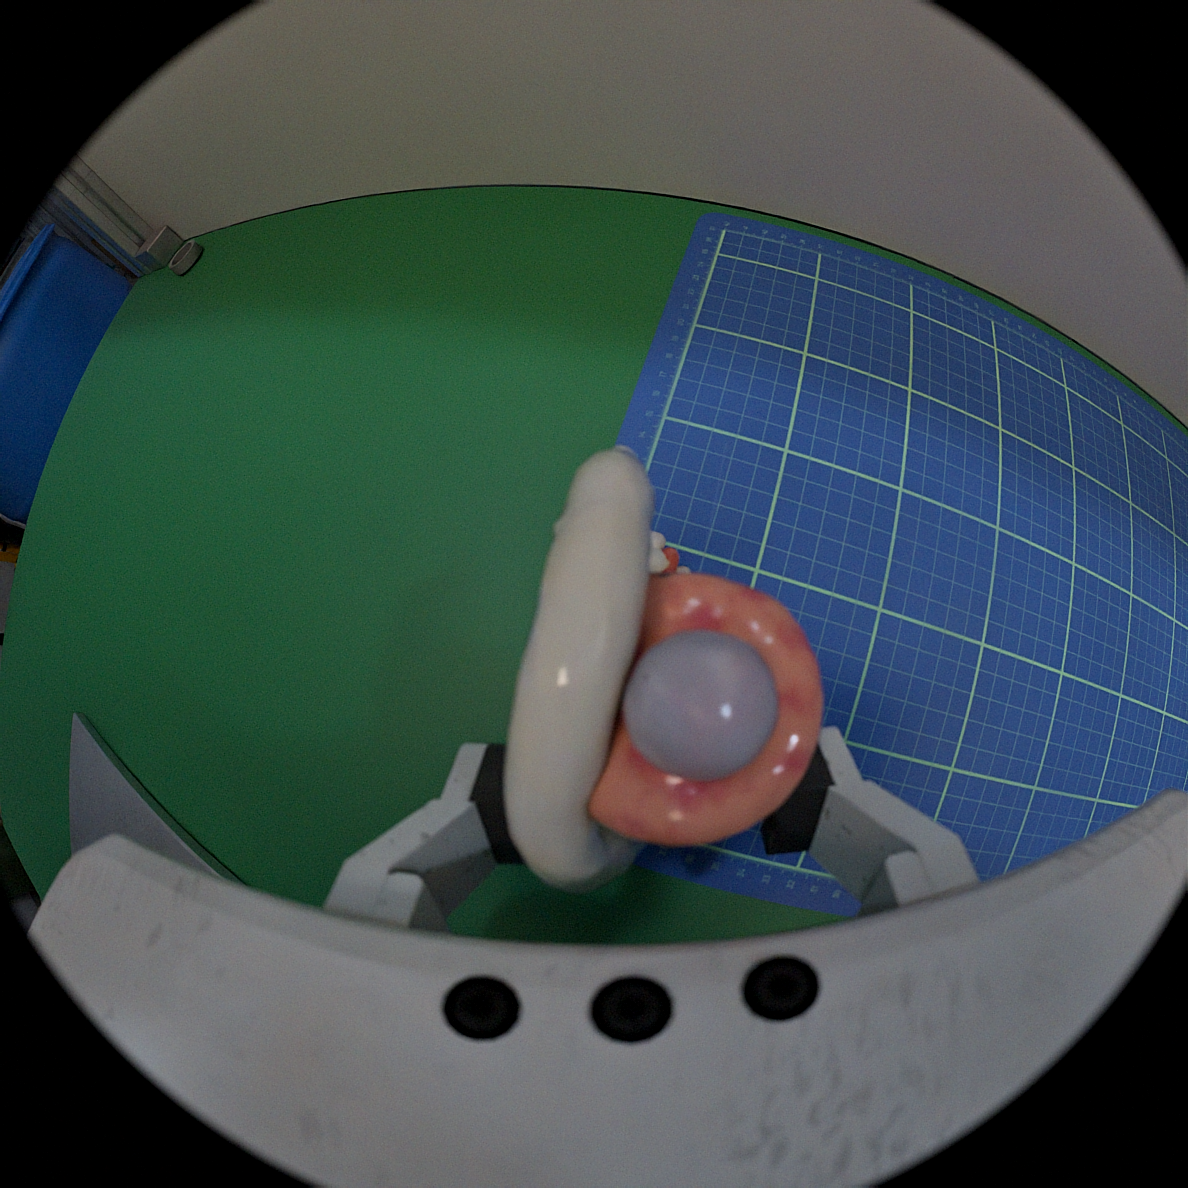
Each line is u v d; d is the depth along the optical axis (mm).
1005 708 160
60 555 273
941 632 171
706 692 51
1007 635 165
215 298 289
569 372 219
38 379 393
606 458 75
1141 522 158
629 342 218
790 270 212
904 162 152
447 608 205
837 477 189
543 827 61
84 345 463
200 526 239
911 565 178
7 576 1491
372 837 190
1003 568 171
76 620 252
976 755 158
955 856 55
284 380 249
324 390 241
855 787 74
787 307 208
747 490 194
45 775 237
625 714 57
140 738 220
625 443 205
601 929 170
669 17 119
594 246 234
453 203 261
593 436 211
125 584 245
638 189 238
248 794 202
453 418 223
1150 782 130
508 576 204
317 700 206
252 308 274
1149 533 156
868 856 68
